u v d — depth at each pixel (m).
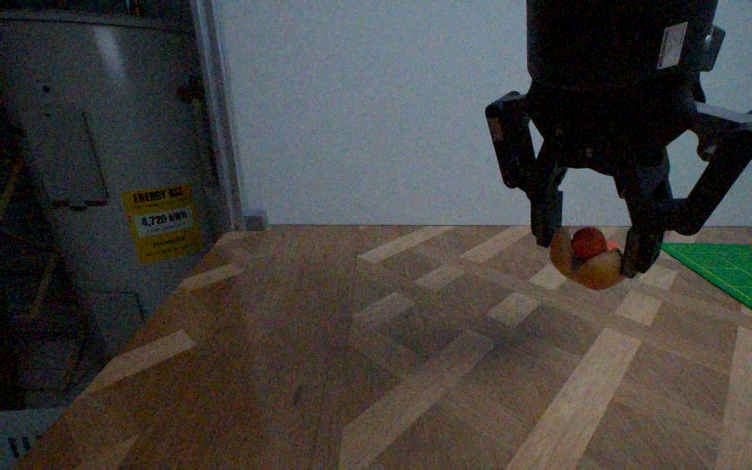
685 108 0.170
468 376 0.335
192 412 0.294
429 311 0.425
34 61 0.856
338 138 0.593
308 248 0.565
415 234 0.621
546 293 0.464
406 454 0.266
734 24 0.550
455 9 0.529
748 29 0.554
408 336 0.384
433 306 0.434
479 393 0.318
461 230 0.641
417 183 0.627
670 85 0.170
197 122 1.041
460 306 0.435
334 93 0.566
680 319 0.420
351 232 0.623
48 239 1.636
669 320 0.417
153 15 1.302
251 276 0.487
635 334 0.394
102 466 0.253
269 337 0.378
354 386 0.322
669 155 0.624
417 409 0.301
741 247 0.594
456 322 0.407
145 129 0.974
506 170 0.261
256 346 0.365
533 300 0.449
